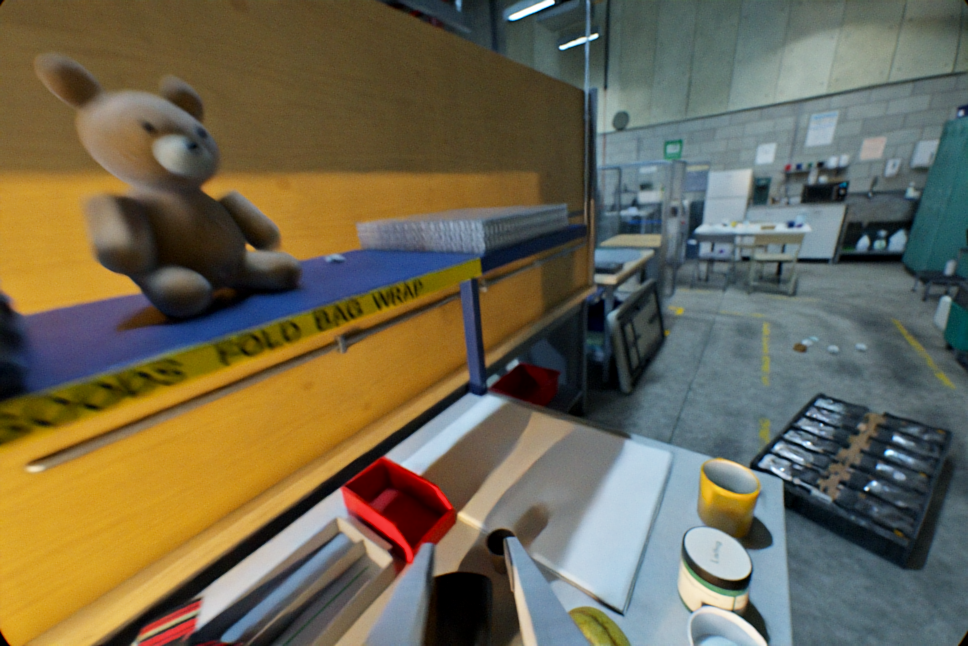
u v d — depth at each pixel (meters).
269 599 0.575
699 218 6.907
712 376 2.817
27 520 0.533
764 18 5.665
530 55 7.837
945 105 4.965
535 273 1.663
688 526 0.640
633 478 0.737
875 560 1.444
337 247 0.862
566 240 0.709
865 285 4.583
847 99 5.451
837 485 1.615
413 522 0.688
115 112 0.296
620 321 2.642
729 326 3.704
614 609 0.520
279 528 0.856
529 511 0.681
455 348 1.271
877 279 4.772
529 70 1.409
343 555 0.600
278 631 0.523
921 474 1.642
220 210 0.368
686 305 4.408
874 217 5.268
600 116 7.400
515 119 1.377
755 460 1.765
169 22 0.583
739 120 6.202
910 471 1.666
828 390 2.528
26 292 0.505
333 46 0.792
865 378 2.635
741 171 5.885
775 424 2.233
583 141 1.894
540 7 5.129
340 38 0.802
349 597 0.567
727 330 3.614
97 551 0.598
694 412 2.407
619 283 2.765
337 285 0.394
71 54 0.509
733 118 6.239
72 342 0.275
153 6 0.567
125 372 0.222
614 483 0.728
